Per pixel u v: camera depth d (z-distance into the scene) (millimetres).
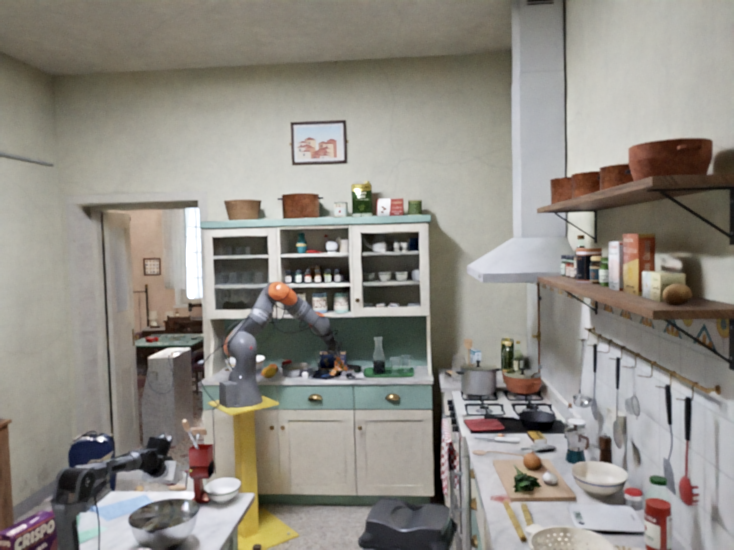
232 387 3458
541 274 2756
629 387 2172
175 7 3202
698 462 1644
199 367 6489
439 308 4242
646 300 1562
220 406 3482
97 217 4659
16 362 3920
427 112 4177
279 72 4250
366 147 4226
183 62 4158
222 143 4312
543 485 2151
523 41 3008
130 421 5116
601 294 1755
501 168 4154
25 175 4051
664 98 1836
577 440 2383
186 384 5521
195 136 4326
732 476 1466
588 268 2200
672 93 1778
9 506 3302
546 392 3456
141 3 3139
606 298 1686
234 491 2295
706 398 1591
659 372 1898
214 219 4346
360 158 4234
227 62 4184
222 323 4324
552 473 2178
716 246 1537
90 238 4634
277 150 4281
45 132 4281
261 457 3941
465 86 4146
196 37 3669
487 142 4153
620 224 2255
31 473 4046
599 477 2181
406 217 3888
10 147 3907
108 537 2058
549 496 2059
